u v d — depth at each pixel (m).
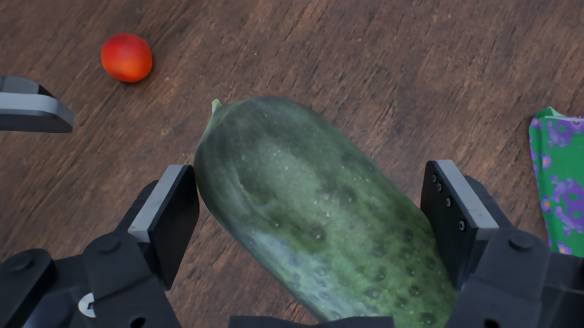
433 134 0.405
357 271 0.105
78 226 0.415
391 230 0.108
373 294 0.105
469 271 0.094
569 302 0.077
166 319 0.063
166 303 0.066
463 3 0.439
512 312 0.061
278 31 0.450
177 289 0.390
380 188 0.114
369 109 0.418
